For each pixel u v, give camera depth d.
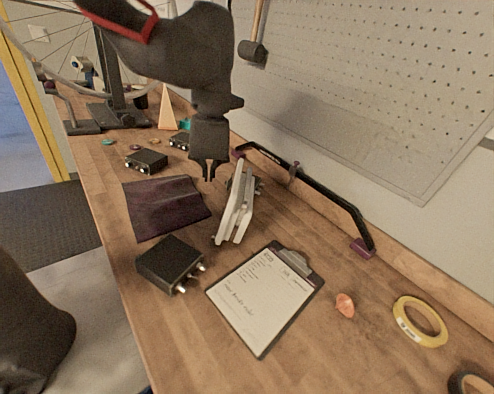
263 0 0.643
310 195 0.737
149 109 1.223
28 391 0.350
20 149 2.186
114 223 0.528
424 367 0.398
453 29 0.392
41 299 0.354
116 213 0.555
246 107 0.870
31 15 1.315
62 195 1.792
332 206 0.681
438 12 0.400
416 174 0.494
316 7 0.563
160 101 1.381
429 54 0.424
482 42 0.370
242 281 0.463
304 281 0.493
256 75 0.787
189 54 0.328
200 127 0.487
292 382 0.342
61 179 1.910
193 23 0.333
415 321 0.470
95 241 1.504
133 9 0.348
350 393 0.345
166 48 0.316
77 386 0.371
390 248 0.578
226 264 0.495
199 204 0.641
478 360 0.428
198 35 0.331
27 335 0.327
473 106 0.398
